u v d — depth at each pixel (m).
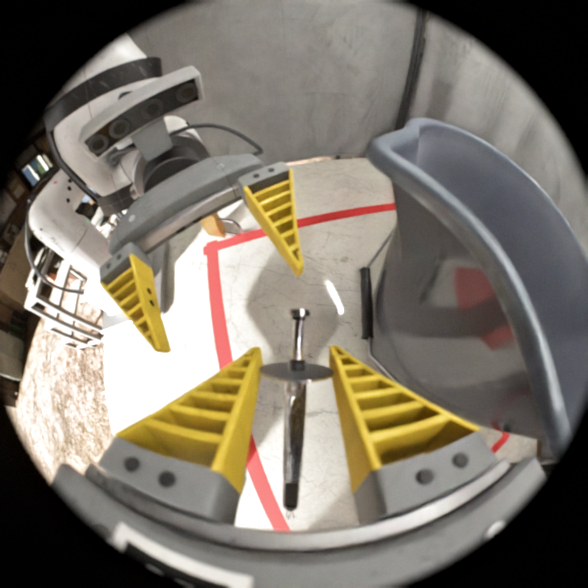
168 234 0.115
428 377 0.107
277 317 0.317
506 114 0.115
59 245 0.139
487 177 0.137
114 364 0.276
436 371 0.095
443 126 0.102
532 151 0.110
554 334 0.090
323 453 0.224
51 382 0.776
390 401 0.056
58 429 0.575
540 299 0.124
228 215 0.424
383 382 0.062
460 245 0.054
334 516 0.169
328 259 0.361
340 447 0.227
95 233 0.202
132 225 0.096
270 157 0.482
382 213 0.416
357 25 0.133
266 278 0.348
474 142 0.111
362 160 0.532
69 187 0.126
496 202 0.151
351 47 0.202
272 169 0.113
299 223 0.402
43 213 0.092
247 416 0.058
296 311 0.081
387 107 0.379
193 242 0.394
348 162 0.522
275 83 0.286
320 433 0.238
